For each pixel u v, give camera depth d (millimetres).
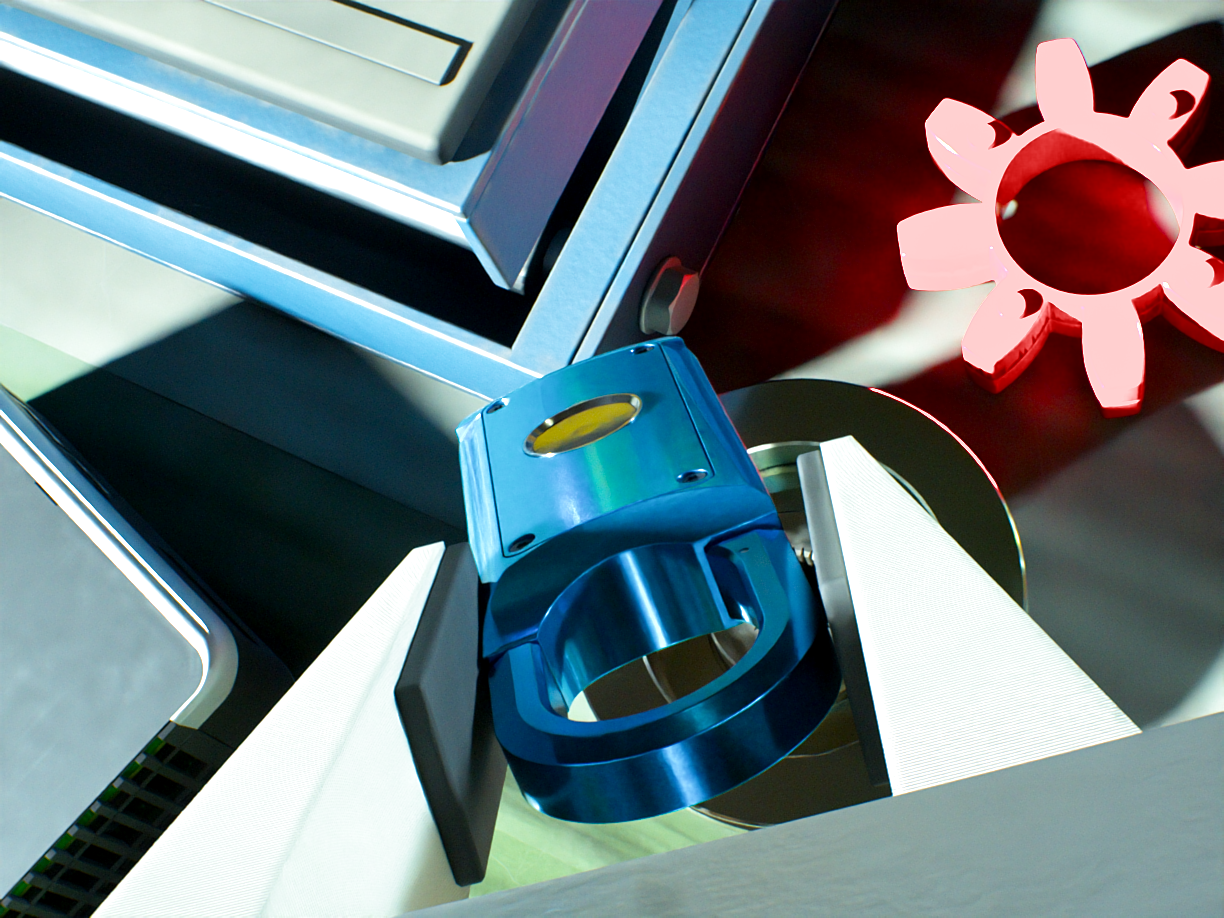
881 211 490
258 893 107
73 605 448
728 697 146
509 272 395
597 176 480
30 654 446
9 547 454
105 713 439
